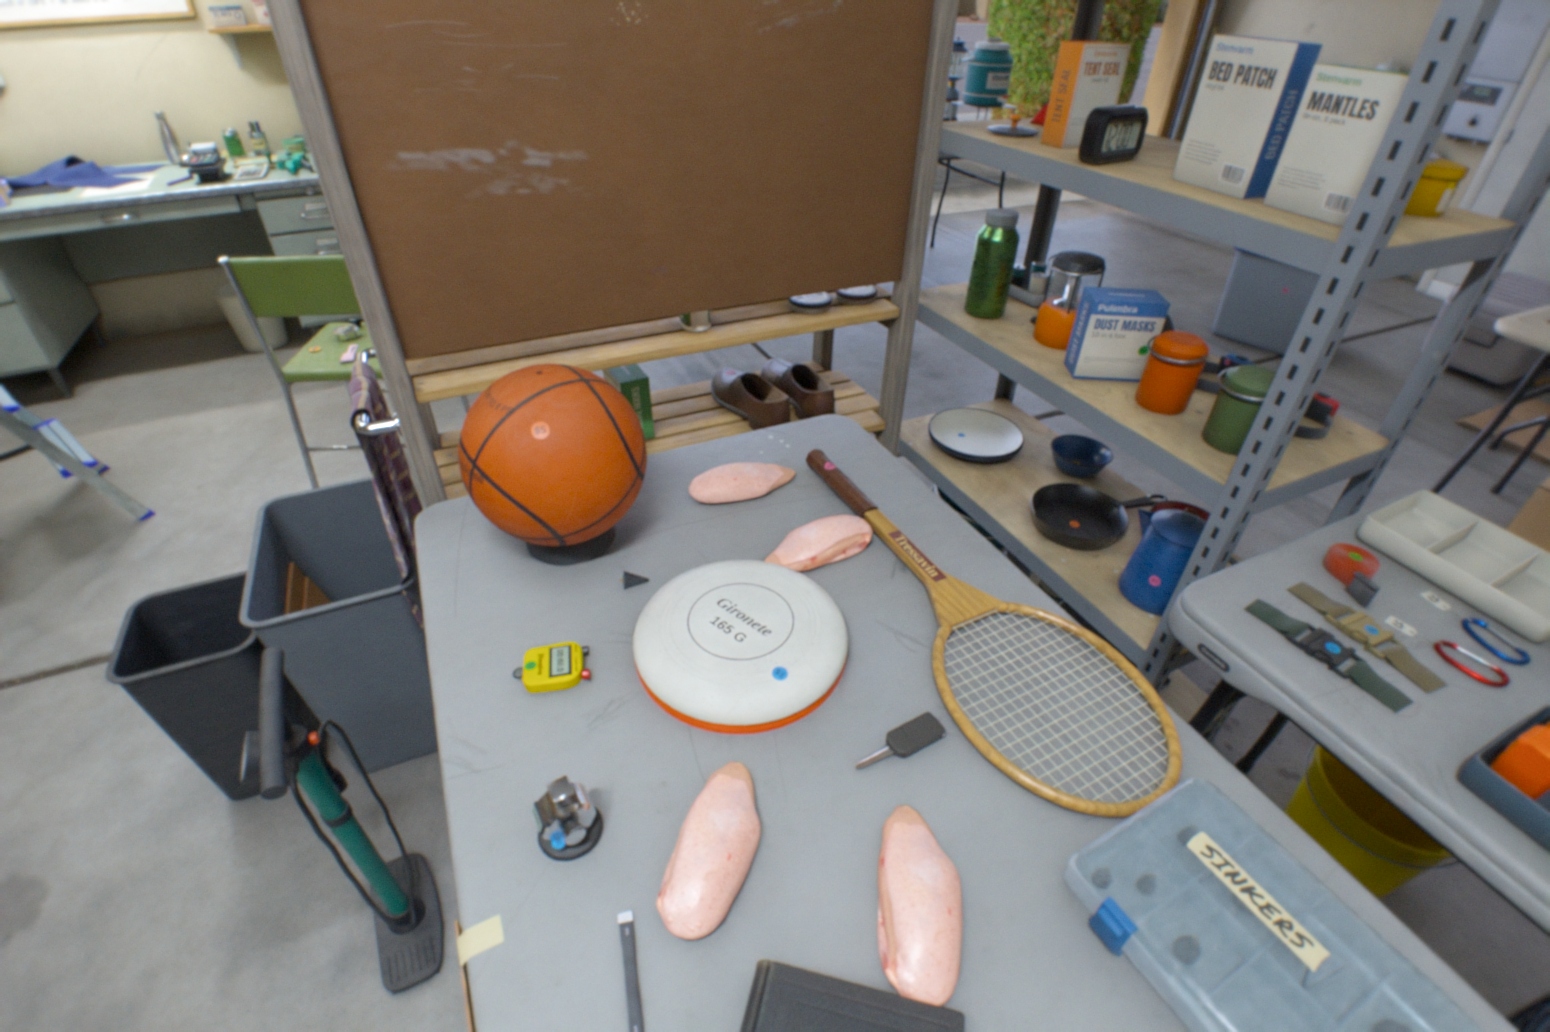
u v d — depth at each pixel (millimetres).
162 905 1287
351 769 1532
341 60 786
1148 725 774
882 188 1170
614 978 569
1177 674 1656
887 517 1069
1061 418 2831
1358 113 823
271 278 1871
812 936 598
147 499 2305
